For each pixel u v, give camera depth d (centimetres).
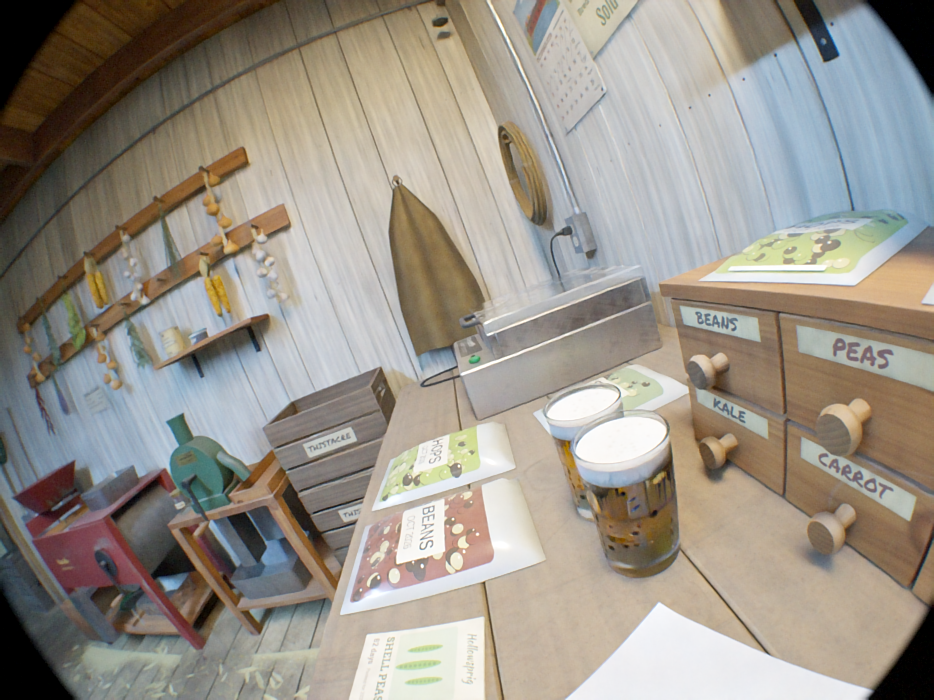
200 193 144.8
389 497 52.3
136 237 144.6
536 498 42.4
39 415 153.9
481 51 125.8
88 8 62.2
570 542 33.5
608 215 92.9
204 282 140.4
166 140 137.0
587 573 28.9
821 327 18.2
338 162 149.0
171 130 136.3
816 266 19.9
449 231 158.8
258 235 148.0
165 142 137.2
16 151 85.3
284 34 133.1
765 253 26.4
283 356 162.7
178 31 99.6
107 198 138.0
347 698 22.3
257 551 131.8
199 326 156.4
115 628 122.2
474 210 157.9
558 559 31.9
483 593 31.1
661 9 40.8
